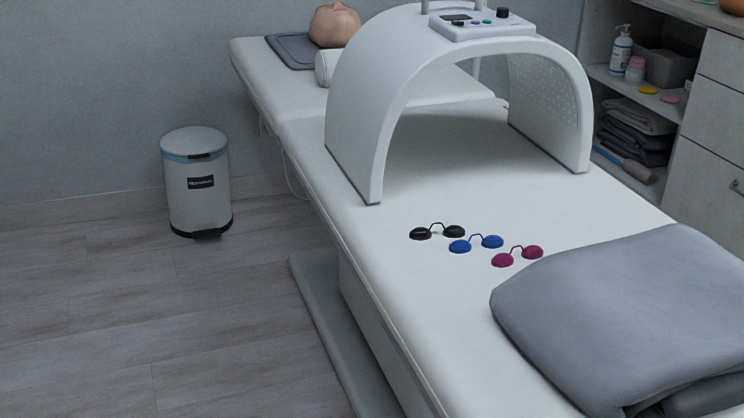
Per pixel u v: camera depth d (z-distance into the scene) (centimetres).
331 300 211.1
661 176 288.8
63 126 246.0
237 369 197.4
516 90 167.3
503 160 156.4
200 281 232.7
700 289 102.1
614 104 304.0
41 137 245.2
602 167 295.9
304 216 271.3
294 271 226.5
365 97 136.5
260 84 194.5
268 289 230.1
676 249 109.0
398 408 174.3
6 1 222.7
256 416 182.7
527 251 122.2
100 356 200.5
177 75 250.9
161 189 267.6
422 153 158.2
